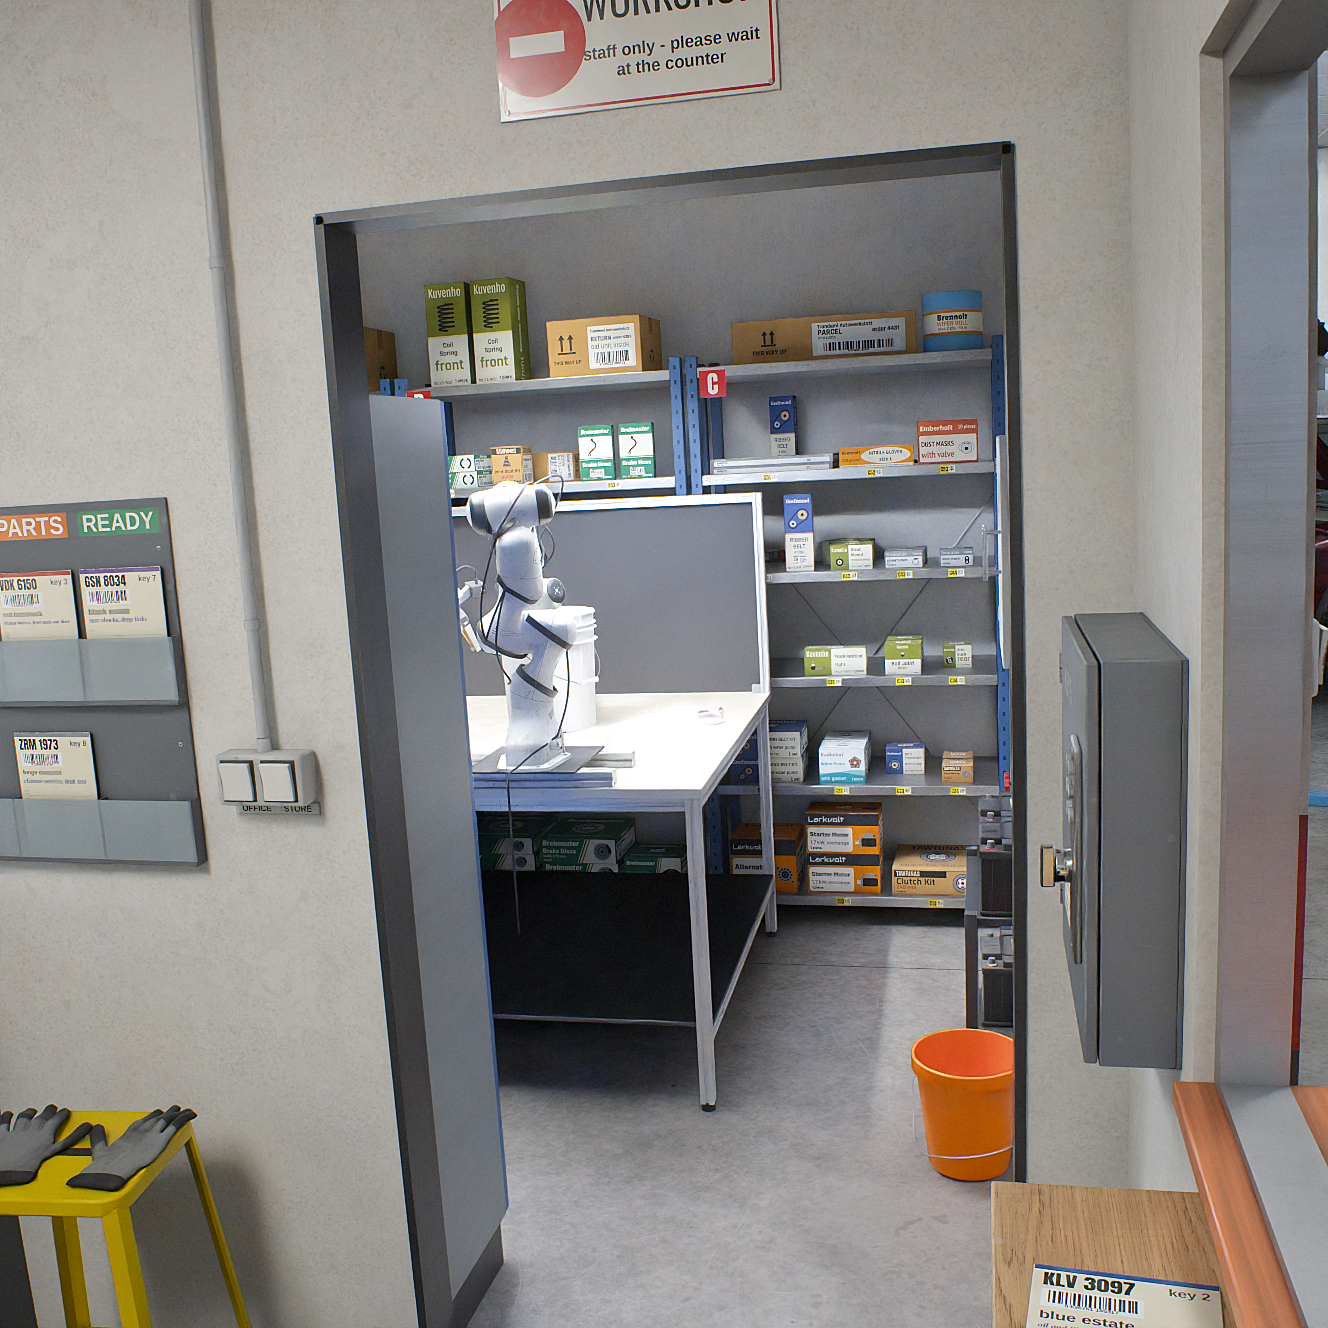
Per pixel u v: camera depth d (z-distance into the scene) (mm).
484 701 4568
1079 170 1682
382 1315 2230
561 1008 3494
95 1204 1865
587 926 4106
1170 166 1331
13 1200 1878
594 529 4494
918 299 4612
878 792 4486
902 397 4680
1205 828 1251
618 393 4912
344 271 1988
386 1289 2219
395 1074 2136
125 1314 1879
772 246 4695
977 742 4823
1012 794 1874
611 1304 2594
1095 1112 1885
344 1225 2216
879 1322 2492
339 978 2135
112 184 1994
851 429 4740
